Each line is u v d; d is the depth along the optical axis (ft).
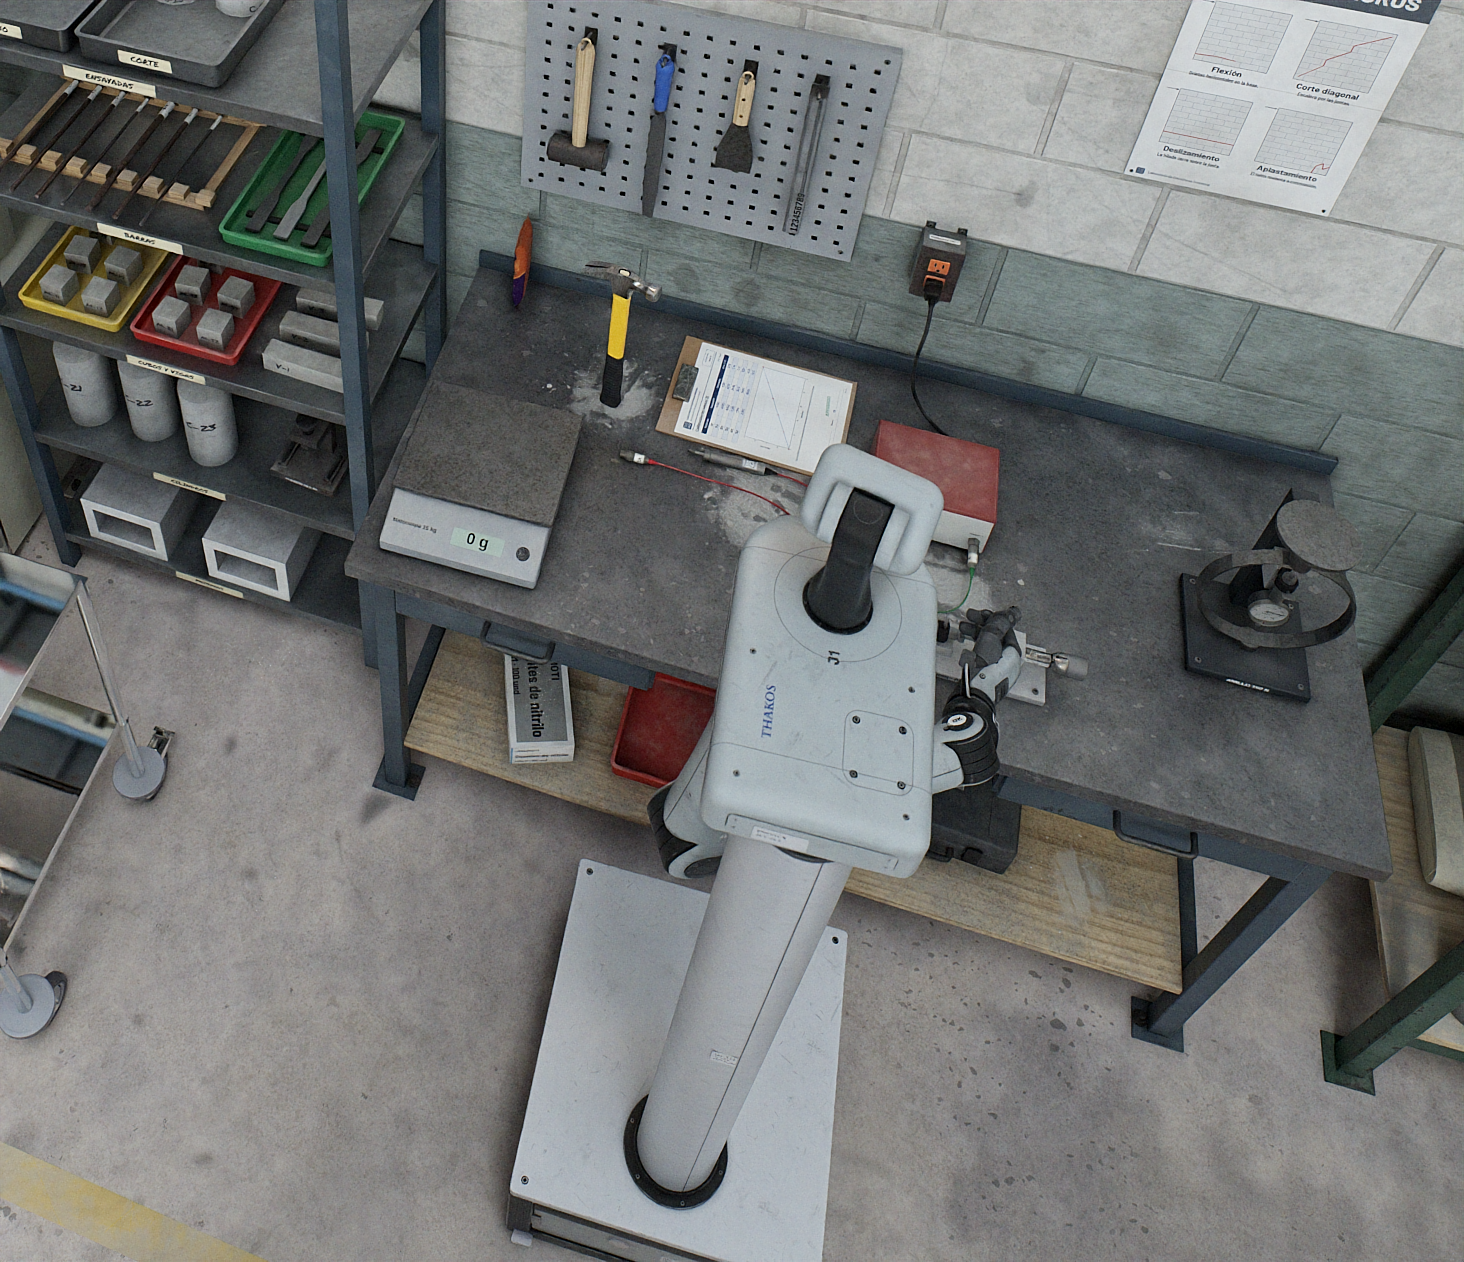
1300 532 6.295
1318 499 6.525
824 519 4.153
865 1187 7.282
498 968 8.145
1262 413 7.667
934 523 4.160
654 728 8.672
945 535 7.300
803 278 8.165
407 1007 7.969
